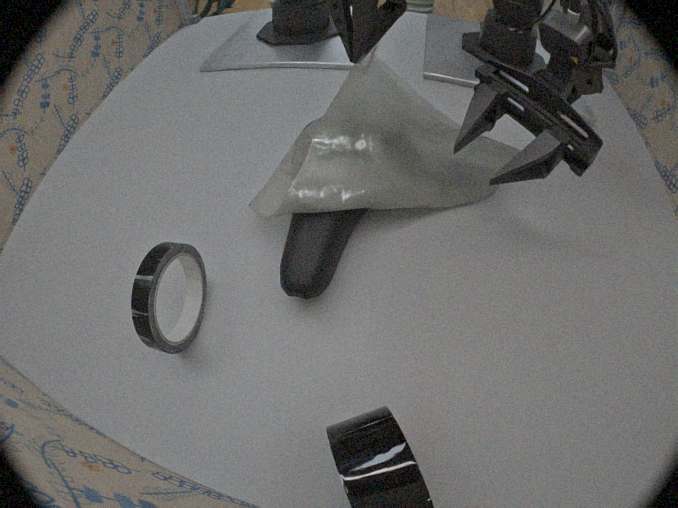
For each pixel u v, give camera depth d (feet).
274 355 1.111
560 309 1.133
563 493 0.809
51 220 1.482
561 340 1.076
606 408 0.931
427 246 1.282
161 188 1.499
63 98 1.650
